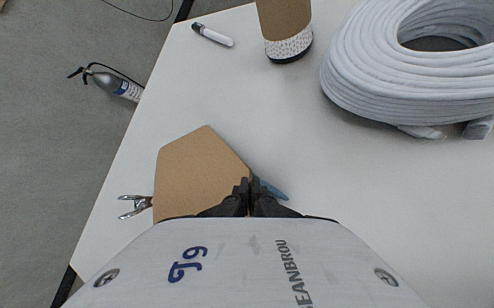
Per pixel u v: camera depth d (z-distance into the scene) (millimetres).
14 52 828
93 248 271
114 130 1341
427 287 114
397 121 125
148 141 274
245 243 52
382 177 137
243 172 172
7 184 936
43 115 977
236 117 212
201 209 174
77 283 1394
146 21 1307
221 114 223
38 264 1169
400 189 131
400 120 123
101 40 1105
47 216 1133
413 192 127
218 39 241
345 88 125
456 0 107
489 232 108
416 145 133
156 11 1349
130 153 287
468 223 112
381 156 140
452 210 117
